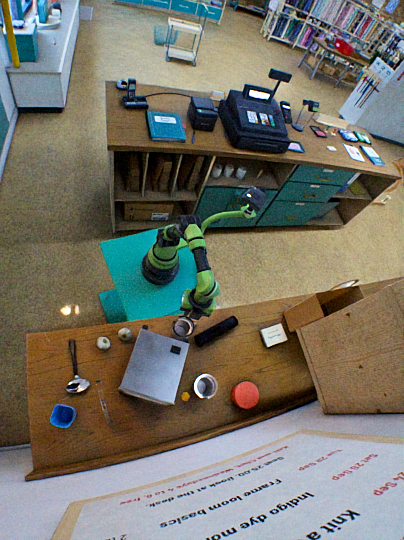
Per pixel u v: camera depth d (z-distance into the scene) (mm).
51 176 2234
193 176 1808
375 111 4227
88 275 1916
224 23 6060
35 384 778
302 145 1859
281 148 1646
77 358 856
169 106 1622
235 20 6555
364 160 2085
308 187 2074
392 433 398
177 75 3760
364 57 5415
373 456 309
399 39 6434
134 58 3713
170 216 2150
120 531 270
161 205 2002
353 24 6028
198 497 339
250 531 225
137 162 1668
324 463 343
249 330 1088
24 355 1540
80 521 307
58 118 2614
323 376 697
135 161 1668
